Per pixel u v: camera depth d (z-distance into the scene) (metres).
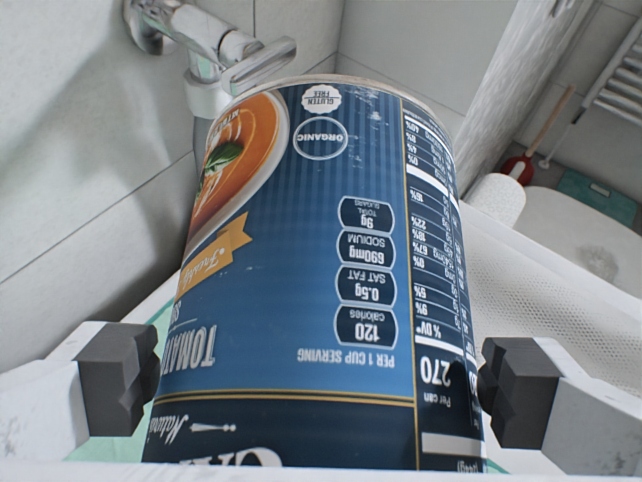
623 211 1.712
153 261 0.436
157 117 0.338
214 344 0.094
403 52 0.472
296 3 0.407
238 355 0.090
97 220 0.343
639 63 1.413
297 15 0.418
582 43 1.548
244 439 0.082
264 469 0.051
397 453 0.082
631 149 1.673
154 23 0.277
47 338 0.367
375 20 0.467
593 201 1.725
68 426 0.083
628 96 1.568
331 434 0.080
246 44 0.256
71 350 0.085
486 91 0.503
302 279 0.094
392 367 0.089
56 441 0.081
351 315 0.091
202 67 0.284
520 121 1.593
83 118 0.284
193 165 0.407
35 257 0.311
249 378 0.087
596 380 0.083
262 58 0.257
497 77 0.517
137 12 0.268
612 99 1.523
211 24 0.262
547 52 0.942
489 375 0.099
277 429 0.081
